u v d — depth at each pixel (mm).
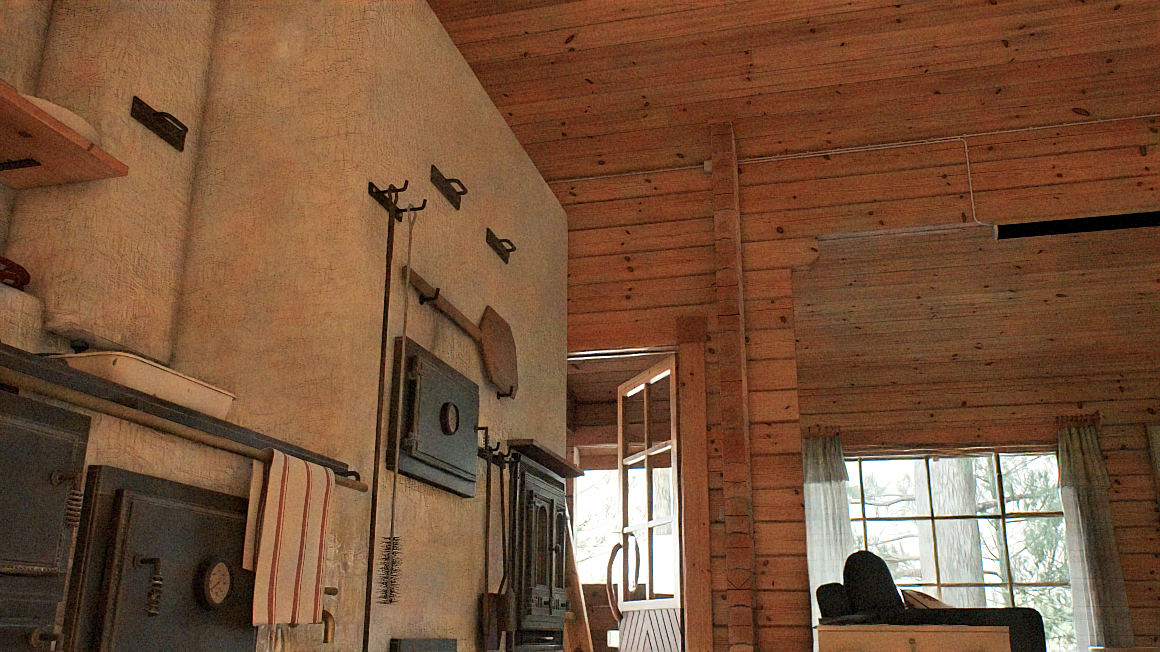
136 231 2104
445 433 2419
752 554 4639
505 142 3237
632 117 5237
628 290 5321
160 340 2157
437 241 2601
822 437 6697
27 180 1992
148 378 1445
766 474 4848
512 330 3173
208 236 2260
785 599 4655
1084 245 5614
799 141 5246
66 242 1971
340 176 2214
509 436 3070
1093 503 6167
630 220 5440
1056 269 5785
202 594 1456
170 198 2221
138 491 1385
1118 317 6048
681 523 5001
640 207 5448
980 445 6559
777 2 4622
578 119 5286
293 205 2224
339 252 2156
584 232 5491
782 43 4791
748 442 4846
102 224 2006
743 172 5351
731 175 5080
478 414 2666
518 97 5213
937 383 6731
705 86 5034
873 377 6766
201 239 2263
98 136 1926
